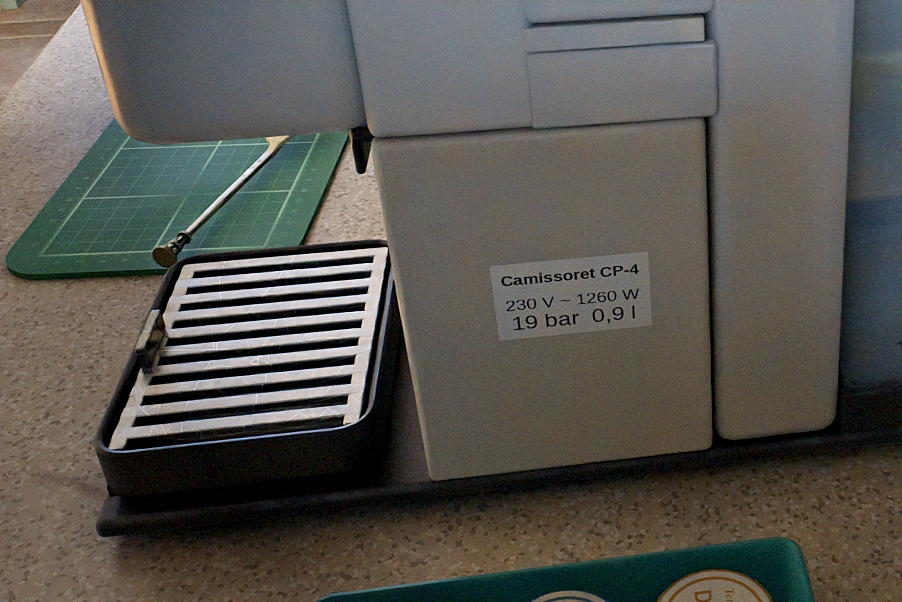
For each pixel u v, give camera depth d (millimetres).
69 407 484
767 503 444
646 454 442
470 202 378
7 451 463
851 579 414
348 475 435
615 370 420
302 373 448
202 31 337
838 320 430
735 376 431
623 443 437
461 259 388
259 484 426
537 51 358
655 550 424
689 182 388
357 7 342
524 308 400
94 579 411
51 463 457
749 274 410
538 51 358
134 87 342
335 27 345
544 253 392
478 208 380
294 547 424
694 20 361
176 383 442
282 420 426
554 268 395
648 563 385
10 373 501
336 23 344
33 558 418
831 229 408
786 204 399
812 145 390
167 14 333
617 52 362
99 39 335
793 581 389
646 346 417
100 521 415
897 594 409
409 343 400
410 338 399
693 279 407
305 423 428
